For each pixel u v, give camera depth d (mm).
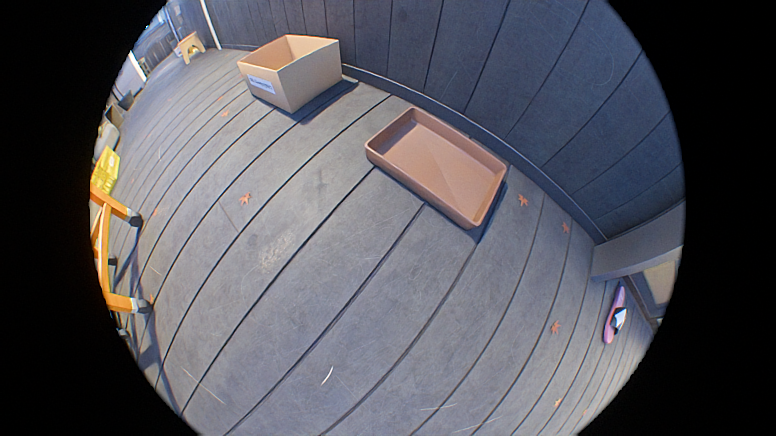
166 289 261
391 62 474
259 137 476
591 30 104
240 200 392
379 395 247
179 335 218
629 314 262
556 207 440
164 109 608
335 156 455
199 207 373
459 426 205
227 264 326
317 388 242
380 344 295
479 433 186
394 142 475
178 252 313
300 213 390
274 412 195
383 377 269
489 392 243
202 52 1047
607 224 328
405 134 489
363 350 287
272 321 292
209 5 495
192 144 465
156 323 203
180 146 462
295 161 445
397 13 329
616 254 276
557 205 444
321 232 376
